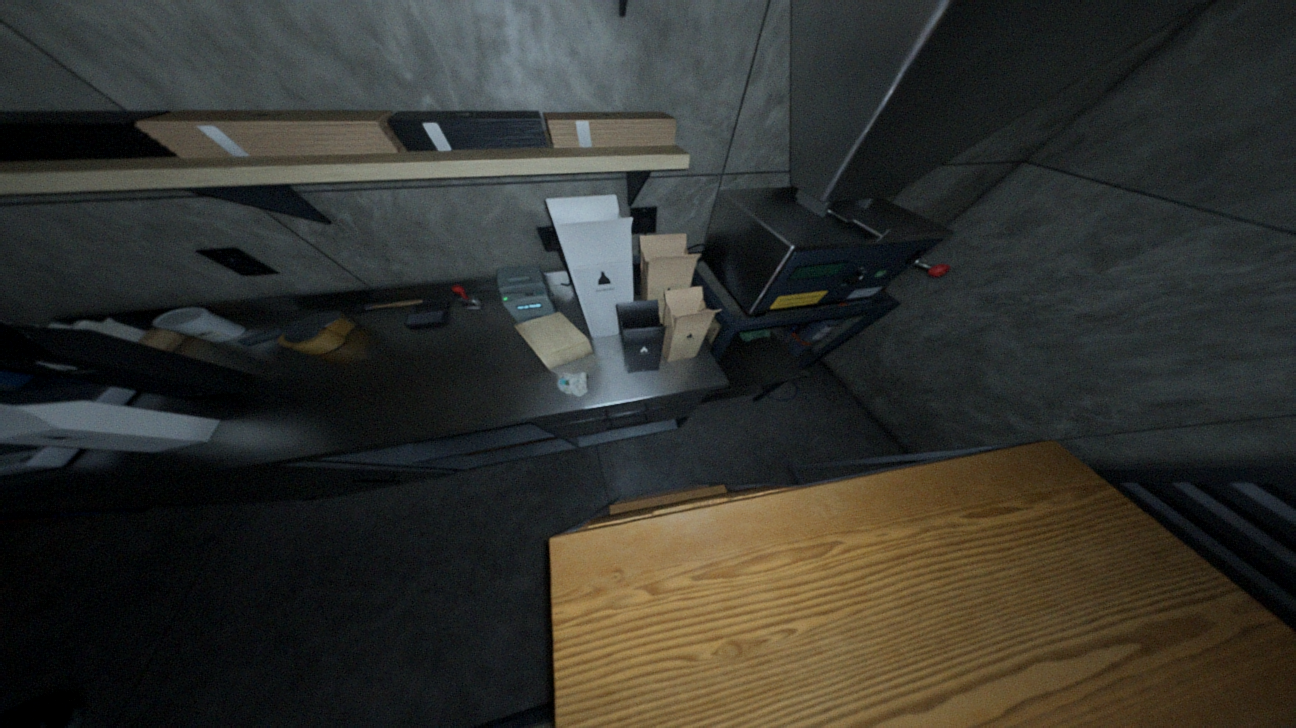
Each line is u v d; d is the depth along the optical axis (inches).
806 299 26.41
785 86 21.39
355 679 35.50
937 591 14.32
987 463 18.77
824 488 17.43
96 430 16.95
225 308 28.81
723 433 58.77
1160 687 12.38
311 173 14.93
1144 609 14.09
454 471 46.95
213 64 15.20
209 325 26.29
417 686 35.28
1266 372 24.01
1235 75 22.10
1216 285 24.93
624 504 33.56
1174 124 24.70
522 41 16.67
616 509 33.19
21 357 16.43
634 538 15.44
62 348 16.90
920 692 12.09
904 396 54.57
